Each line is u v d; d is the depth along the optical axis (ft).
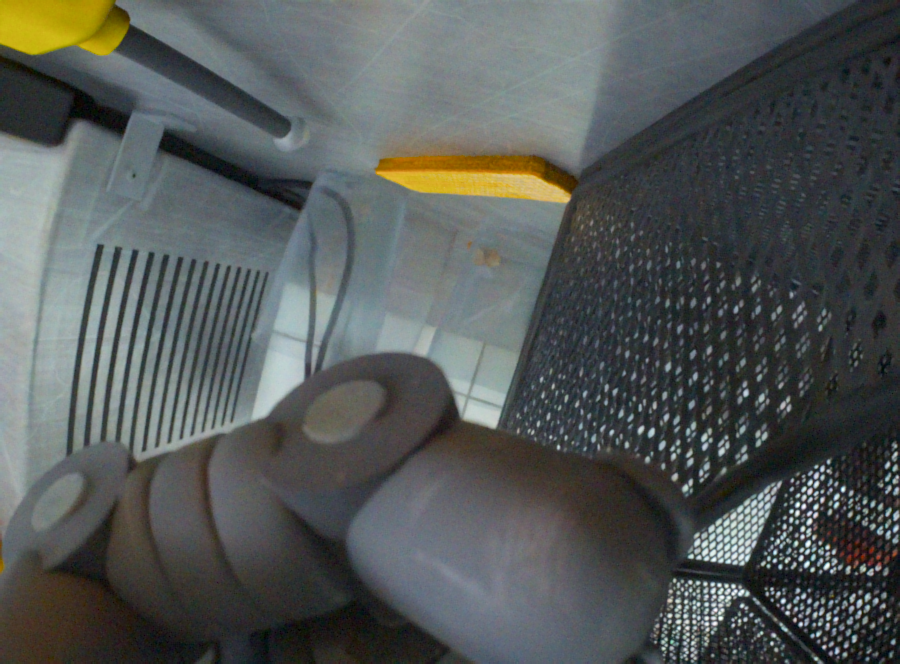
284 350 1.889
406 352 0.175
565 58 0.315
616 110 0.371
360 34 0.357
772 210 0.205
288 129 0.584
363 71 0.437
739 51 0.228
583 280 0.463
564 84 0.356
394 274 1.790
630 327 0.334
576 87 0.354
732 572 0.659
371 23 0.334
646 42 0.259
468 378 1.789
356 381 0.165
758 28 0.199
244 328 1.464
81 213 0.748
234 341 1.432
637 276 0.345
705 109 0.278
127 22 0.315
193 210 1.070
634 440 0.285
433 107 0.492
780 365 0.179
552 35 0.289
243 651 0.180
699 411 0.228
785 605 0.547
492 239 1.381
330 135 0.716
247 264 1.375
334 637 0.175
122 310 0.938
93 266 0.820
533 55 0.325
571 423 0.392
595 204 0.488
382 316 1.824
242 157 1.104
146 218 0.927
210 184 1.096
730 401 0.206
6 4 0.179
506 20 0.286
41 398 0.761
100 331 0.888
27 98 0.545
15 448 0.727
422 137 0.612
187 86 0.427
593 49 0.290
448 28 0.317
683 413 0.242
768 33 0.199
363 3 0.304
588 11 0.248
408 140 0.642
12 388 0.715
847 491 0.516
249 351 1.536
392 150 0.718
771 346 0.188
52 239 0.703
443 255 1.761
